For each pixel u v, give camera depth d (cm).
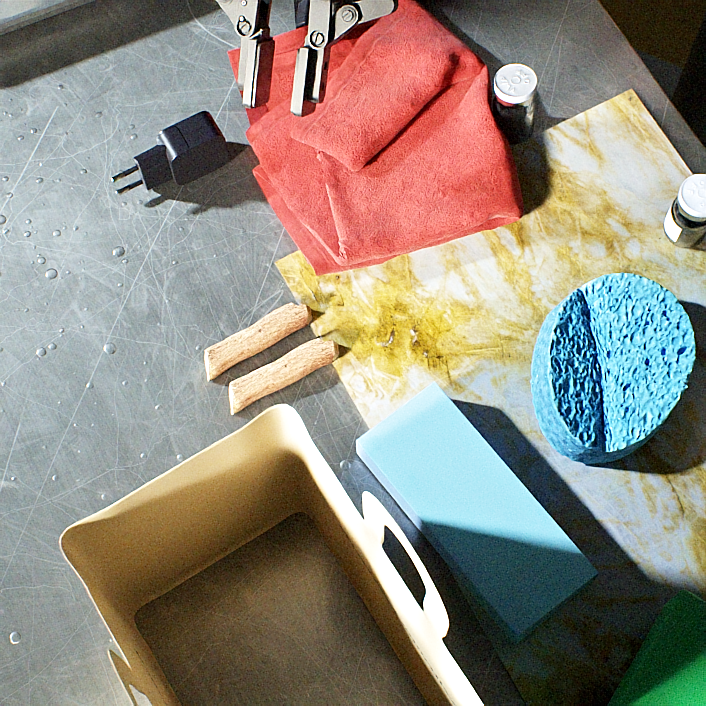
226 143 89.4
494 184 85.4
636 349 80.9
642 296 82.3
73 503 80.3
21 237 86.8
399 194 85.6
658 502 80.0
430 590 53.5
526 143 89.1
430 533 77.2
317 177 86.9
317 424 82.1
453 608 78.0
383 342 83.8
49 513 80.0
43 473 80.9
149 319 84.7
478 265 85.8
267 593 78.3
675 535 79.3
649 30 207.2
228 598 78.2
